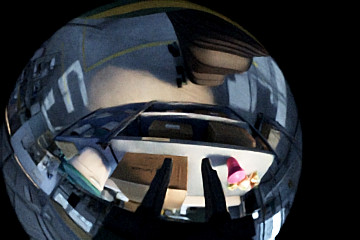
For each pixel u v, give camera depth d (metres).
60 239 1.071
